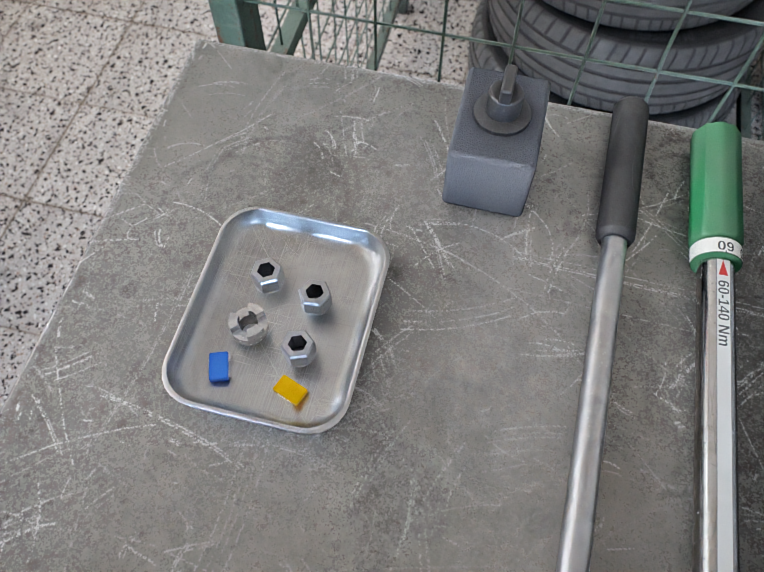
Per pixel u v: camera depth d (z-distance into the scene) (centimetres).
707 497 38.8
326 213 51.0
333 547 39.9
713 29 128.9
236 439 42.9
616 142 51.2
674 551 39.8
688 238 48.7
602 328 44.1
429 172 52.8
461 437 42.9
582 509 38.8
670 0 119.8
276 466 42.1
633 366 45.2
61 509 40.9
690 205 49.7
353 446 42.7
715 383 41.7
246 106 56.0
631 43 128.0
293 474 41.9
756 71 175.9
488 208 50.4
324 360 44.9
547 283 48.1
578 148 53.9
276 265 46.1
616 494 41.3
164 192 51.9
